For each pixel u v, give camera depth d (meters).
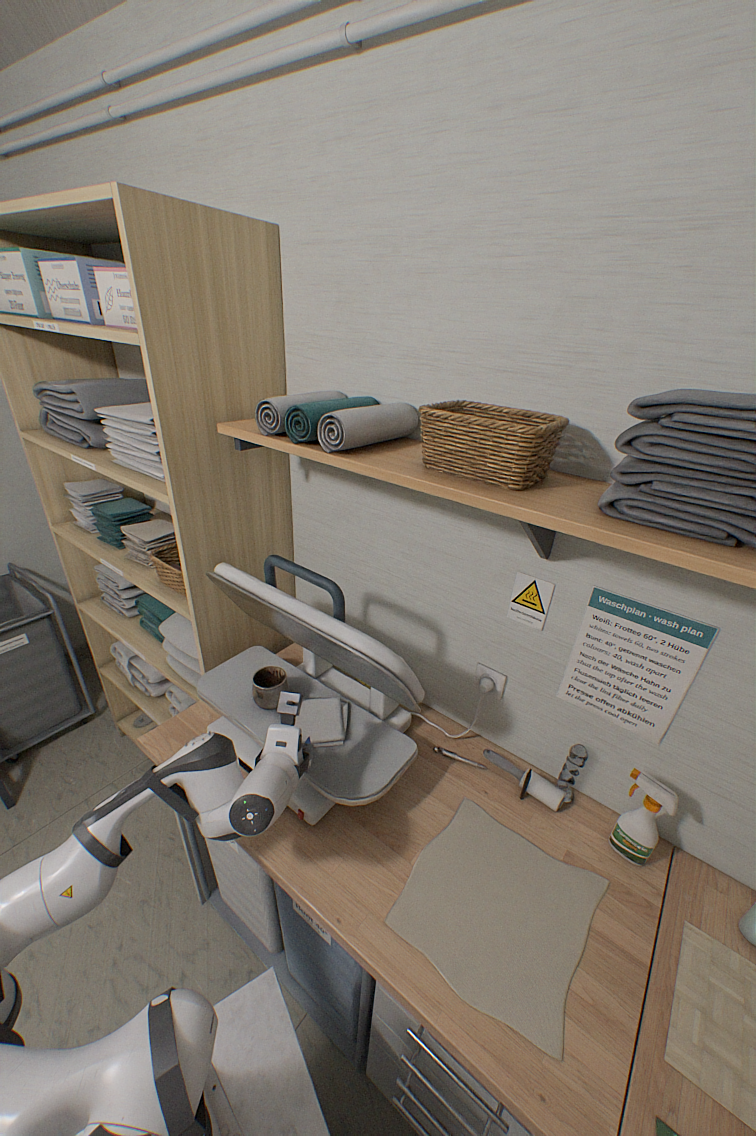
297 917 1.185
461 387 0.968
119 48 1.181
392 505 1.198
